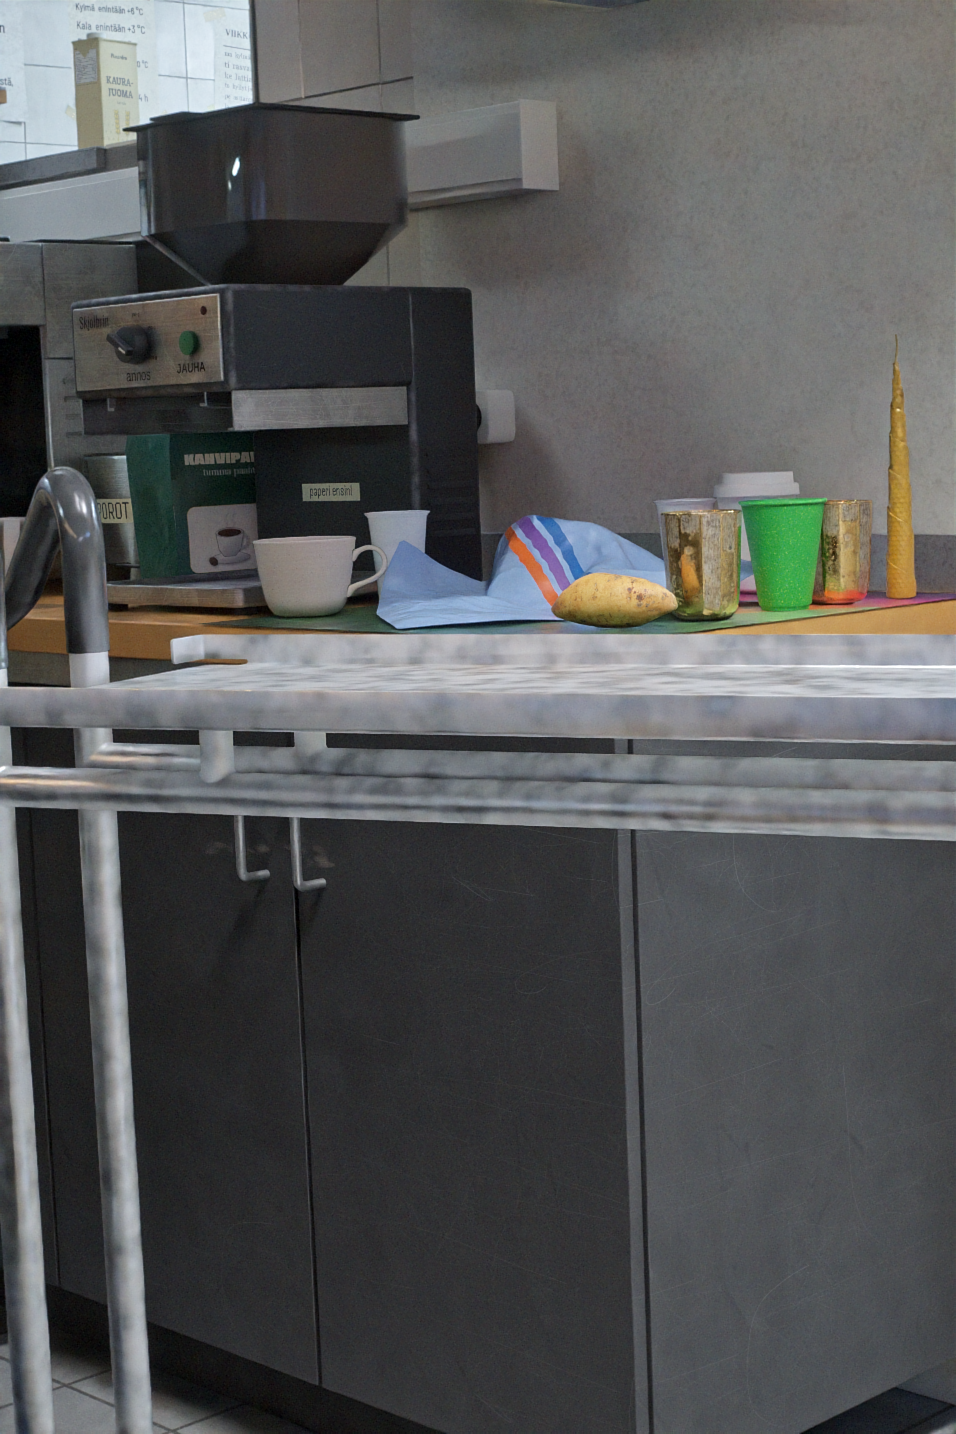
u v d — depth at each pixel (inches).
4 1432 106.23
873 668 60.21
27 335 128.53
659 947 86.12
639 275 111.33
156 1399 109.41
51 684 107.68
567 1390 89.14
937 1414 104.34
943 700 46.43
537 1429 90.49
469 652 65.23
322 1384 99.28
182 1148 104.35
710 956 88.06
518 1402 91.07
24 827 110.29
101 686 63.21
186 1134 104.03
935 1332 99.15
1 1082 61.89
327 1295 98.43
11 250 125.85
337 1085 96.58
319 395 104.86
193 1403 108.80
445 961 91.36
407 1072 93.54
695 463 110.16
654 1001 86.09
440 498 109.73
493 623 93.11
